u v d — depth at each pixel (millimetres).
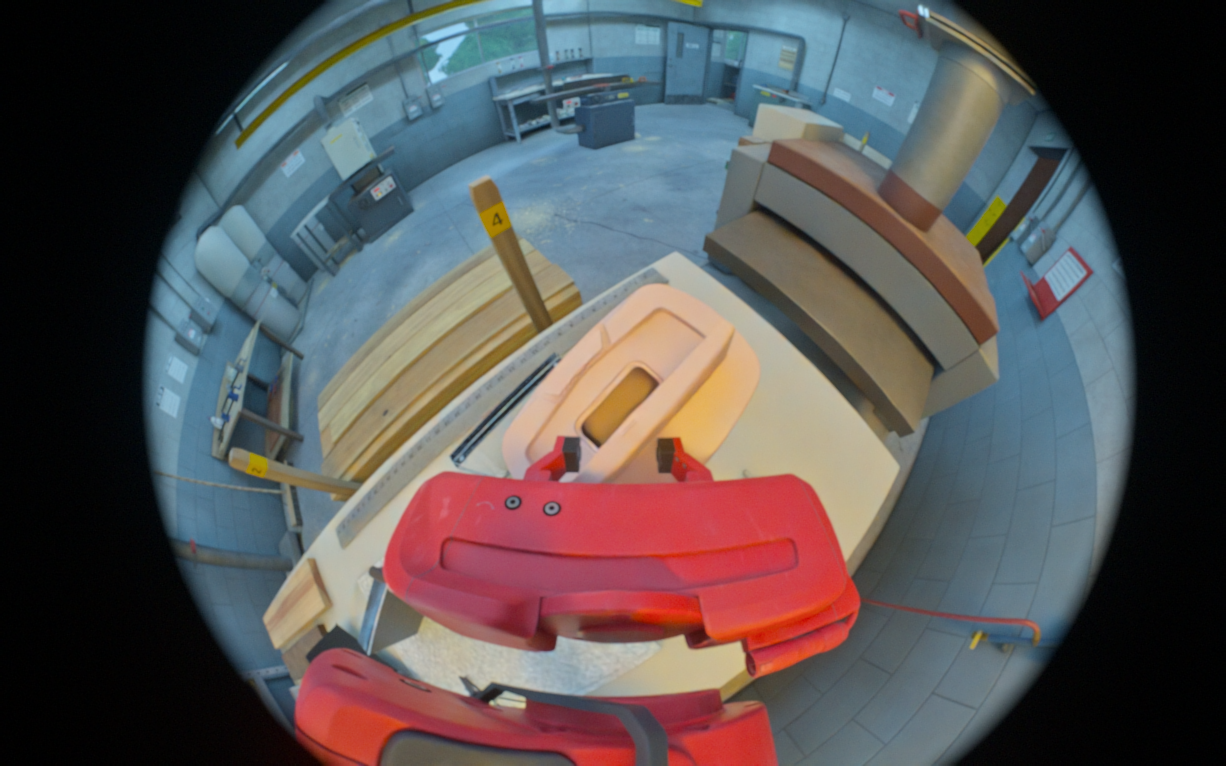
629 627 66
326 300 1812
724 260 589
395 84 1161
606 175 2292
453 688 204
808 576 76
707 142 2834
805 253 571
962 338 327
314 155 998
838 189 403
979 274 320
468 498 103
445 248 1901
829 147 500
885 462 376
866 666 410
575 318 484
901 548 786
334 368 1434
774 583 76
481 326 957
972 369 326
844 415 415
